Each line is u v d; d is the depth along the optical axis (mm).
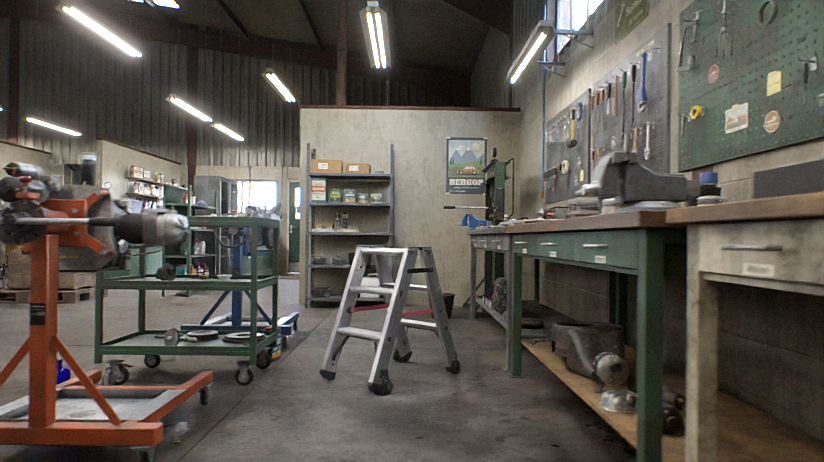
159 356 3325
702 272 1268
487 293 4972
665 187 1489
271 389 2888
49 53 12127
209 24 11963
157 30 12045
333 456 2015
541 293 5514
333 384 3000
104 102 12107
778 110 1981
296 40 12120
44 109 12114
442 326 3226
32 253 1815
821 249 889
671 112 2828
